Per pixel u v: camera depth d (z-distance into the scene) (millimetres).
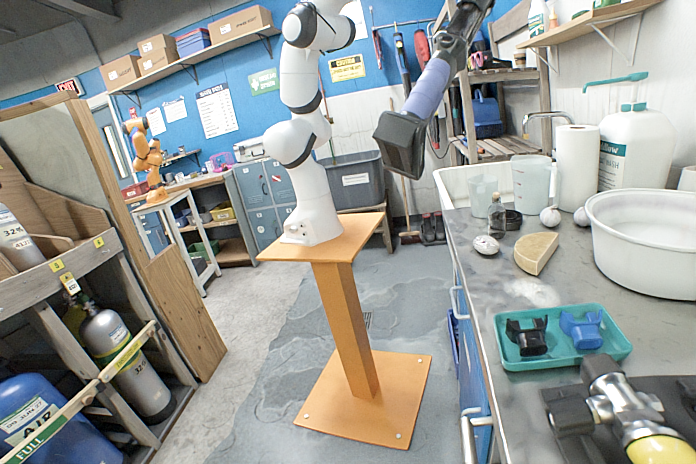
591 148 610
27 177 1143
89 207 1109
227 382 1559
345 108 2694
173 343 1457
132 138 1947
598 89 857
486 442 547
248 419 1310
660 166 568
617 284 426
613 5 608
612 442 232
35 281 829
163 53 2372
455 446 1031
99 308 1274
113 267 1205
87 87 2849
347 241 963
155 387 1266
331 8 655
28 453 770
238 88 2715
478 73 1236
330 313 1147
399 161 357
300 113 877
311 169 917
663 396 257
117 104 2898
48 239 965
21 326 1087
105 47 2639
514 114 1768
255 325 2023
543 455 241
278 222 2758
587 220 598
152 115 2913
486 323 434
